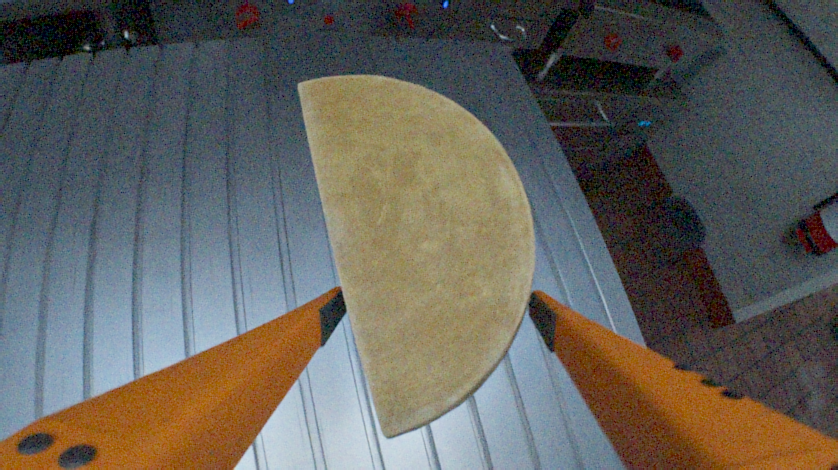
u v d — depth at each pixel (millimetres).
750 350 1626
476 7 842
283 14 740
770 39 1206
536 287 478
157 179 428
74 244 371
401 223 133
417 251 129
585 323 99
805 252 1216
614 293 502
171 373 64
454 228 132
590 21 888
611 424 68
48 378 309
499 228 131
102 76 474
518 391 416
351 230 133
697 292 1698
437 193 136
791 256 1271
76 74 466
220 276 398
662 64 1145
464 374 116
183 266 399
